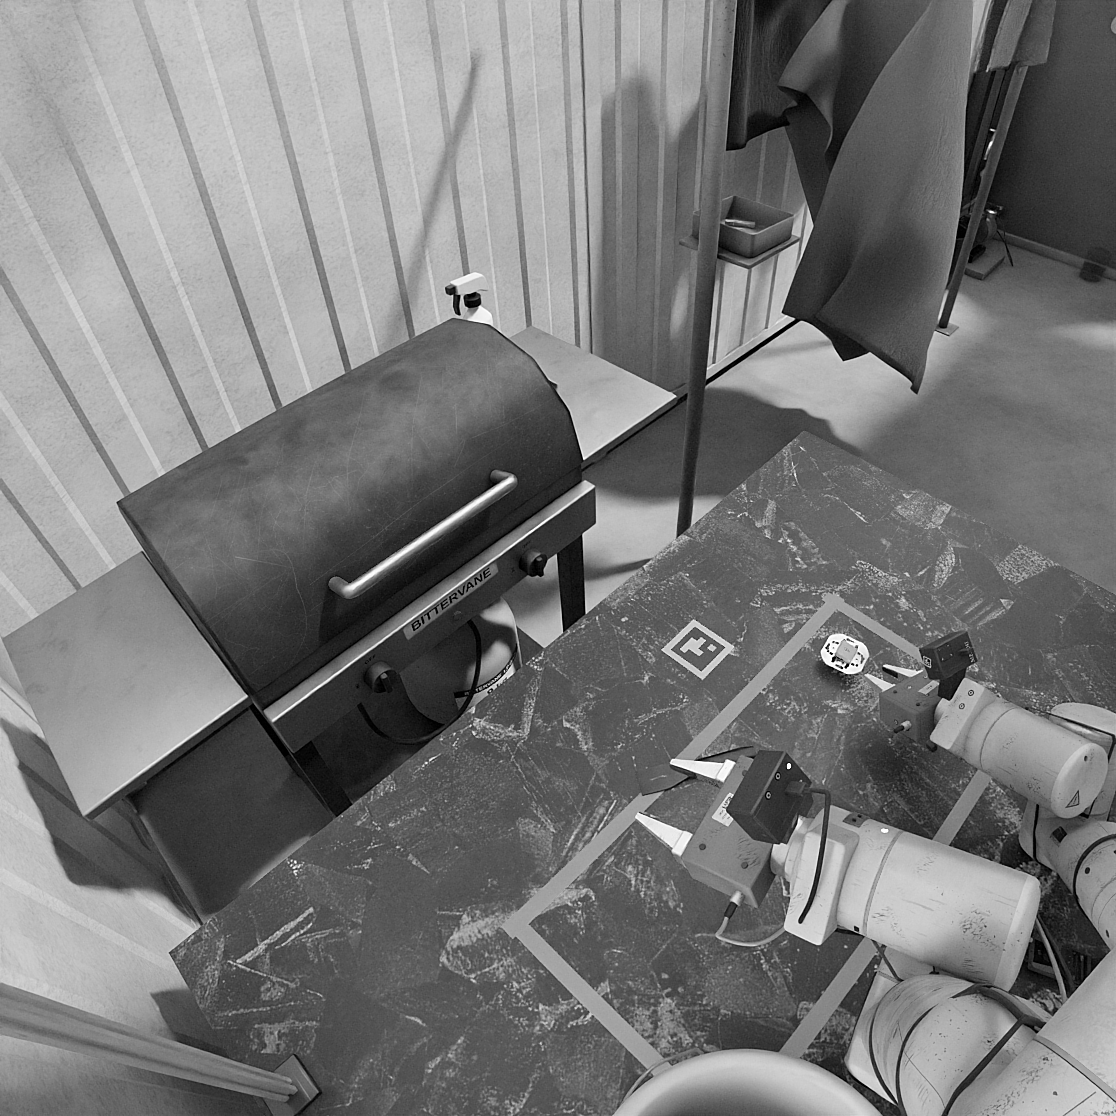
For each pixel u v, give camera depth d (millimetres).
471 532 1232
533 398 1275
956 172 1921
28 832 1040
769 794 591
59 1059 685
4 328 1137
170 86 1126
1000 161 3770
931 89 1751
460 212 1710
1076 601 1253
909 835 595
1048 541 2326
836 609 1275
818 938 575
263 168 1326
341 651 1142
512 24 1521
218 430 1545
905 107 1793
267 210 1378
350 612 1118
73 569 1443
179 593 1032
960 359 3083
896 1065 391
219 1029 853
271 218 1393
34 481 1295
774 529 1415
